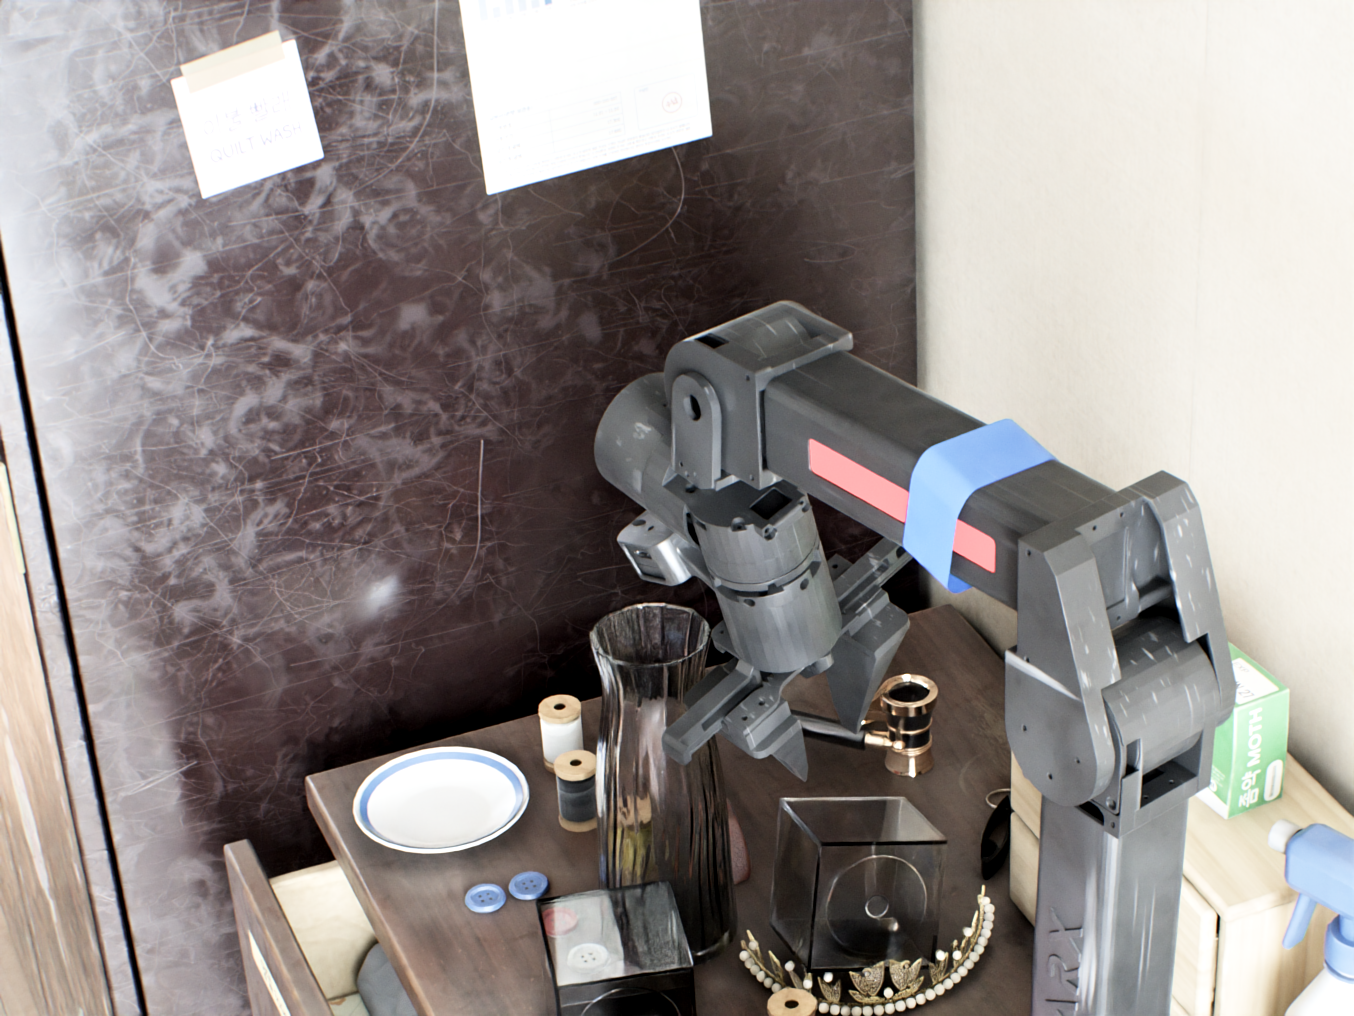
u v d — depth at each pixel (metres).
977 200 1.849
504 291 1.826
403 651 1.934
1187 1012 1.562
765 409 1.342
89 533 1.795
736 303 1.898
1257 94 1.498
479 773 1.870
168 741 1.896
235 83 1.681
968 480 1.254
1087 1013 1.330
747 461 1.364
